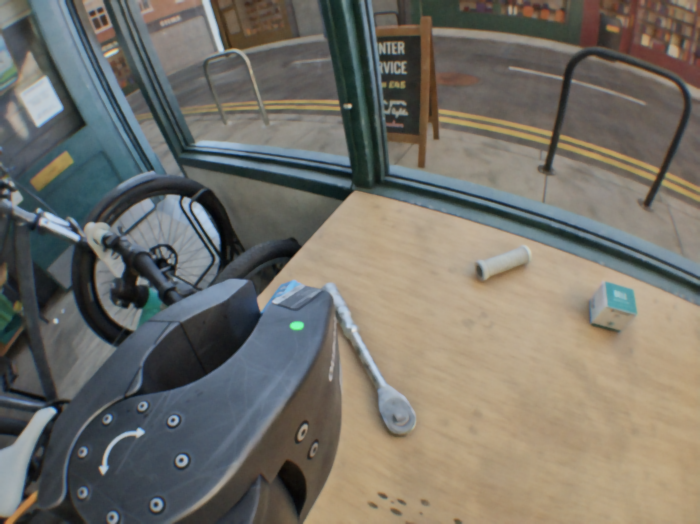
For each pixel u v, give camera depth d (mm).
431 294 458
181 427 62
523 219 521
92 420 60
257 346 89
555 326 376
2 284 1025
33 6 653
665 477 180
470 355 380
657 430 226
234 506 55
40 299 1458
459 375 364
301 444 82
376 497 280
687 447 187
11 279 1209
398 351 405
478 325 407
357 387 380
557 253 462
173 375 97
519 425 301
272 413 67
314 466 96
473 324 410
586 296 394
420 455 306
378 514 266
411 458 306
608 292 333
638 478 199
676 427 214
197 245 1542
